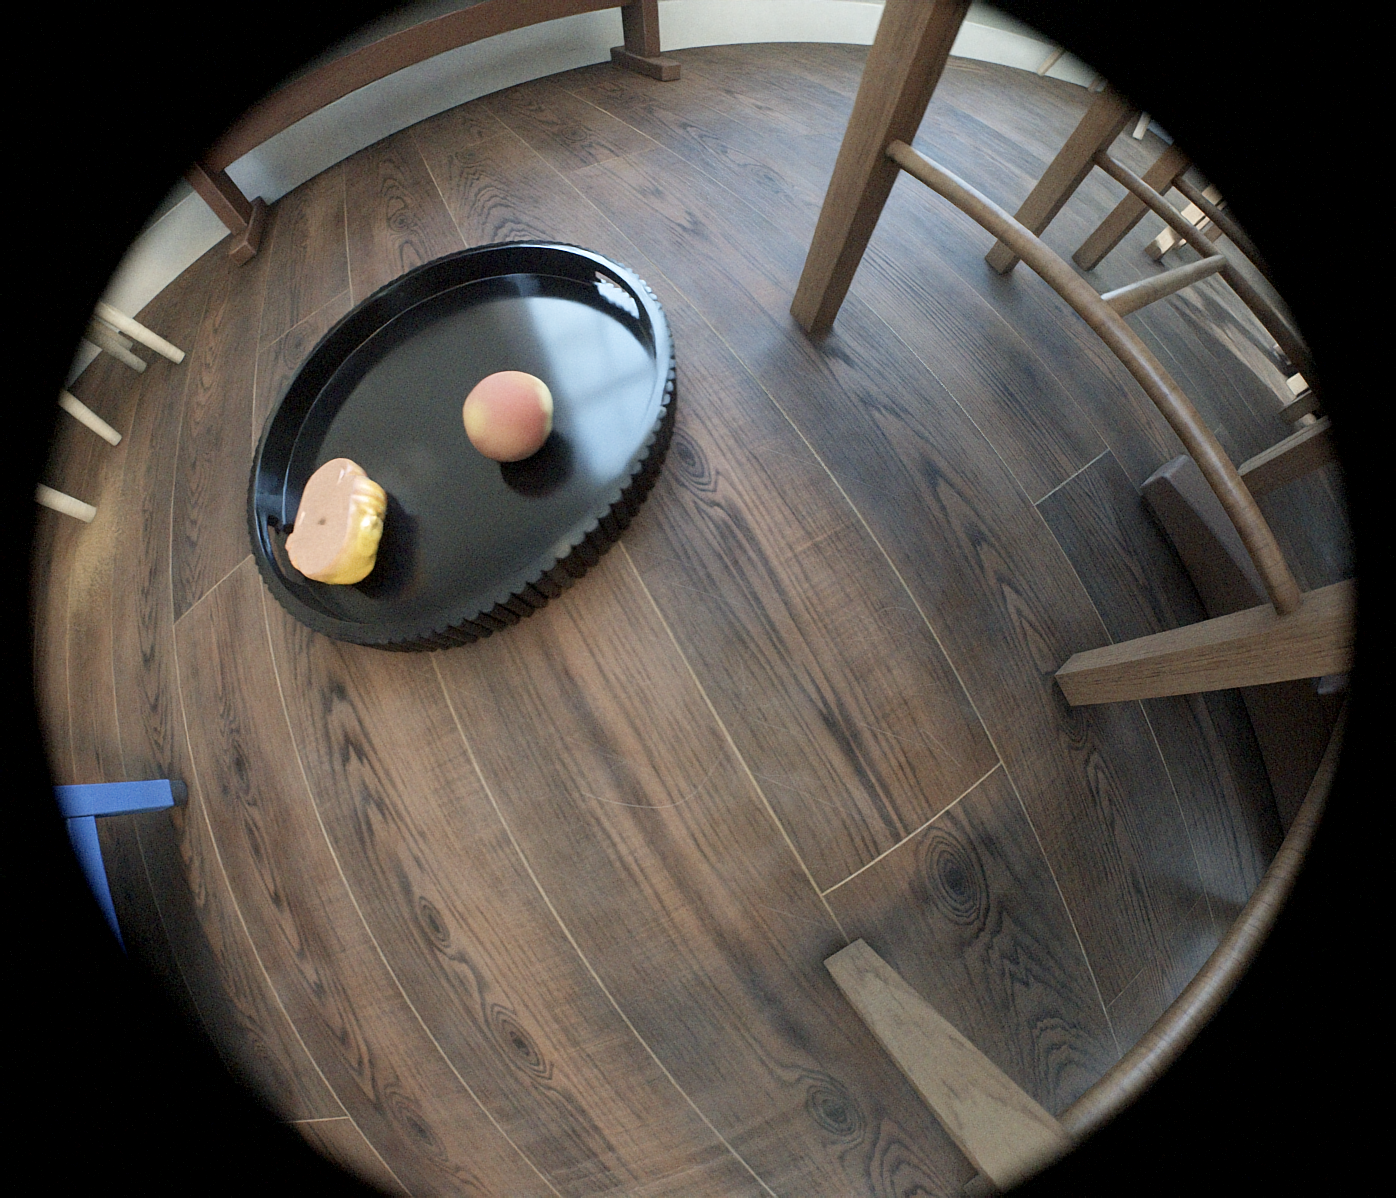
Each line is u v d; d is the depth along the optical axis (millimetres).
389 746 305
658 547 342
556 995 259
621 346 379
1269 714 258
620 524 332
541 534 334
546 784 301
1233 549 269
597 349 379
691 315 402
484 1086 233
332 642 326
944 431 368
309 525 291
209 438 393
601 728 310
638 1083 239
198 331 465
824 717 311
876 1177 202
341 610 321
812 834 291
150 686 313
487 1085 233
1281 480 241
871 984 215
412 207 495
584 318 390
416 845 287
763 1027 252
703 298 409
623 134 530
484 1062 240
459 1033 246
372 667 321
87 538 366
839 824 292
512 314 396
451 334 392
